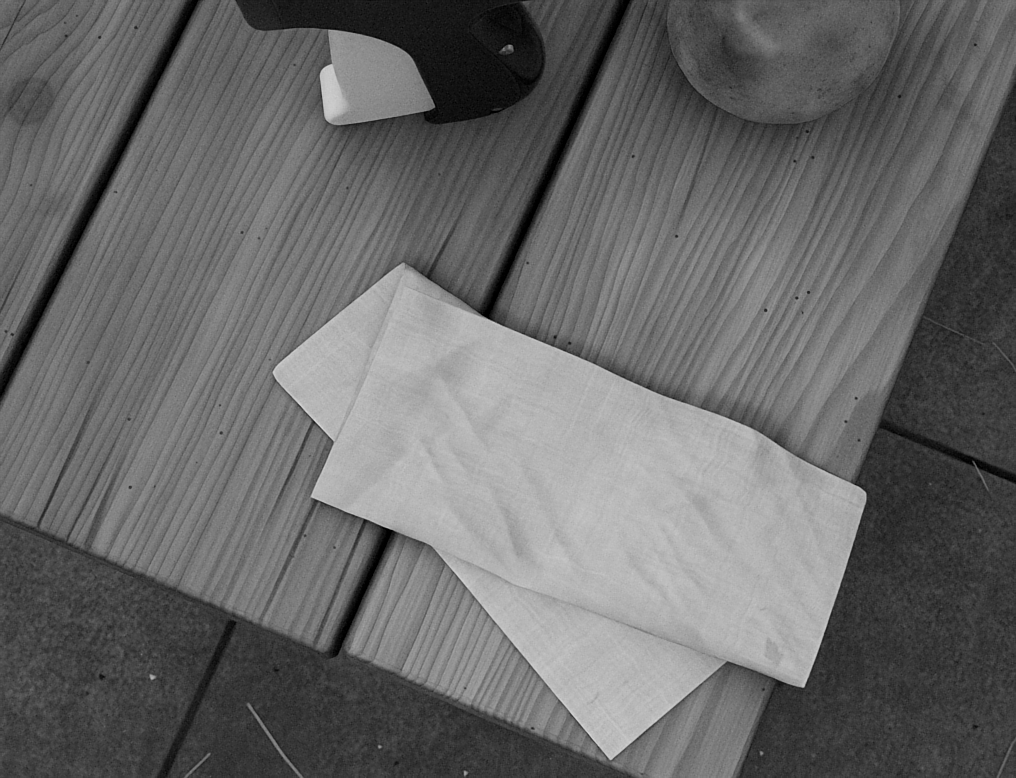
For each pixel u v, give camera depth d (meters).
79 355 0.699
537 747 1.505
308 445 0.696
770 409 0.704
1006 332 1.584
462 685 0.680
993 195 1.608
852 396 0.706
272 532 0.689
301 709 1.503
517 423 0.696
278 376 0.699
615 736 0.677
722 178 0.721
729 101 0.692
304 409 0.697
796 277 0.714
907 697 1.522
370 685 1.510
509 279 0.712
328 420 0.696
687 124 0.725
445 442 0.694
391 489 0.686
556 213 0.716
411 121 0.721
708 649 0.677
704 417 0.690
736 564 0.679
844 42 0.674
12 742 1.492
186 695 1.503
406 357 0.697
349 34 0.635
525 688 0.681
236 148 0.717
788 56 0.672
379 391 0.697
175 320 0.703
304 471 0.694
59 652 1.507
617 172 0.720
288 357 0.701
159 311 0.704
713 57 0.681
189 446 0.694
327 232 0.712
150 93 0.729
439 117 0.713
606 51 0.759
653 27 0.732
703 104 0.727
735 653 0.673
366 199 0.715
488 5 0.617
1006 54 0.735
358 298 0.706
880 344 0.710
